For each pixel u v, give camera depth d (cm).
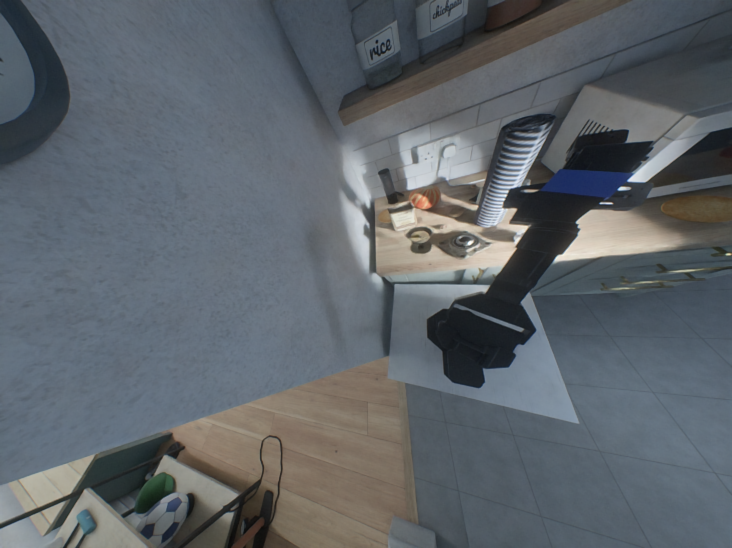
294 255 30.9
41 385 9.6
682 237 41.4
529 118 34.2
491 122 60.9
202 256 17.9
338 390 124.7
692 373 78.2
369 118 61.6
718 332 81.8
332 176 54.9
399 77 42.4
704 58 37.7
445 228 66.7
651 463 70.0
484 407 94.8
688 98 33.5
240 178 23.8
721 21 40.6
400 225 71.4
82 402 10.5
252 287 22.3
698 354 80.4
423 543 74.0
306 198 38.3
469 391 52.6
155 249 14.8
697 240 40.2
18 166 10.2
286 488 104.9
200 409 15.4
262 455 118.8
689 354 81.2
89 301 11.4
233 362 18.6
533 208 21.5
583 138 25.5
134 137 15.0
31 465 9.0
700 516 61.6
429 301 71.9
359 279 58.9
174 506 98.4
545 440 81.9
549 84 51.5
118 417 11.6
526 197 21.9
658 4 39.2
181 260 16.2
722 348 79.0
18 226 9.8
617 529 65.3
